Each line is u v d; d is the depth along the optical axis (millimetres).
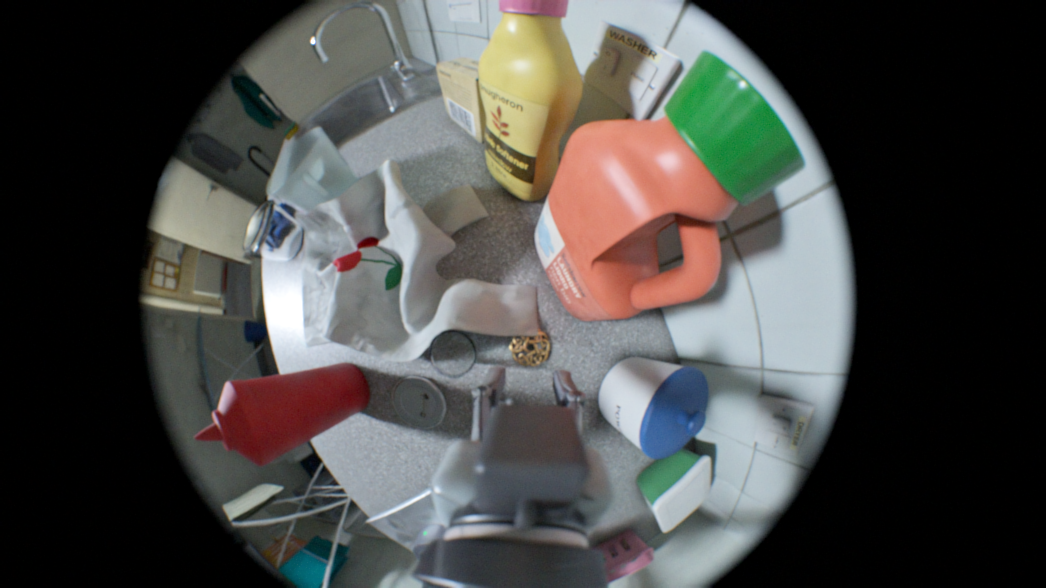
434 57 292
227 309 1208
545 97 98
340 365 212
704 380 126
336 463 213
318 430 126
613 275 134
